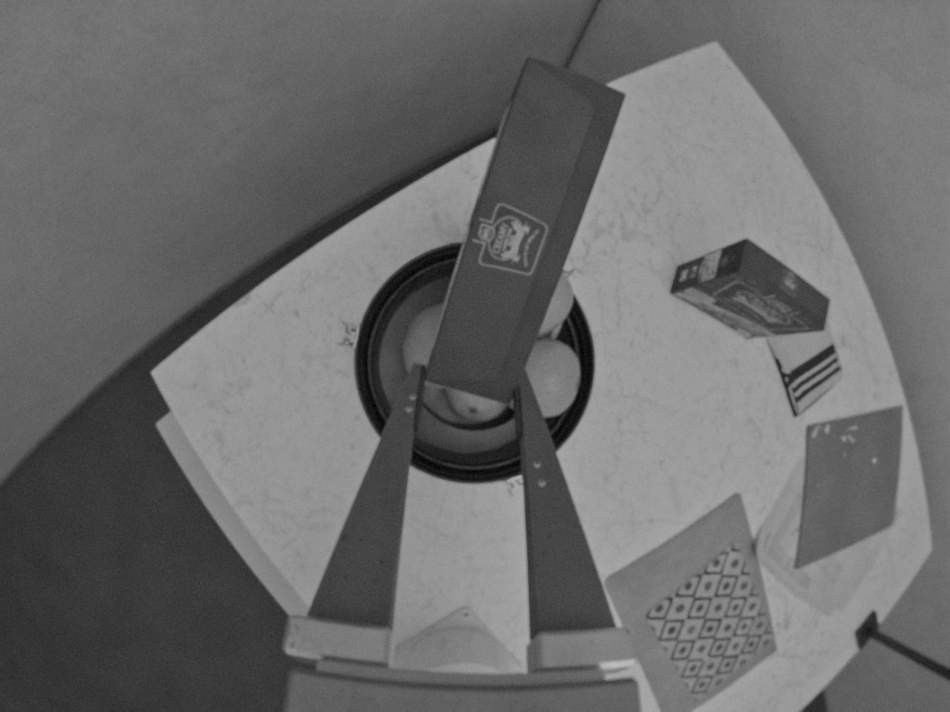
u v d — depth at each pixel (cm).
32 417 93.2
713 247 48.5
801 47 47.5
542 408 34.4
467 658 37.7
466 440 44.9
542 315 16.6
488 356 17.3
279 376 43.3
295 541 43.0
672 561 47.0
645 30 75.1
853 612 50.8
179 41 39.7
